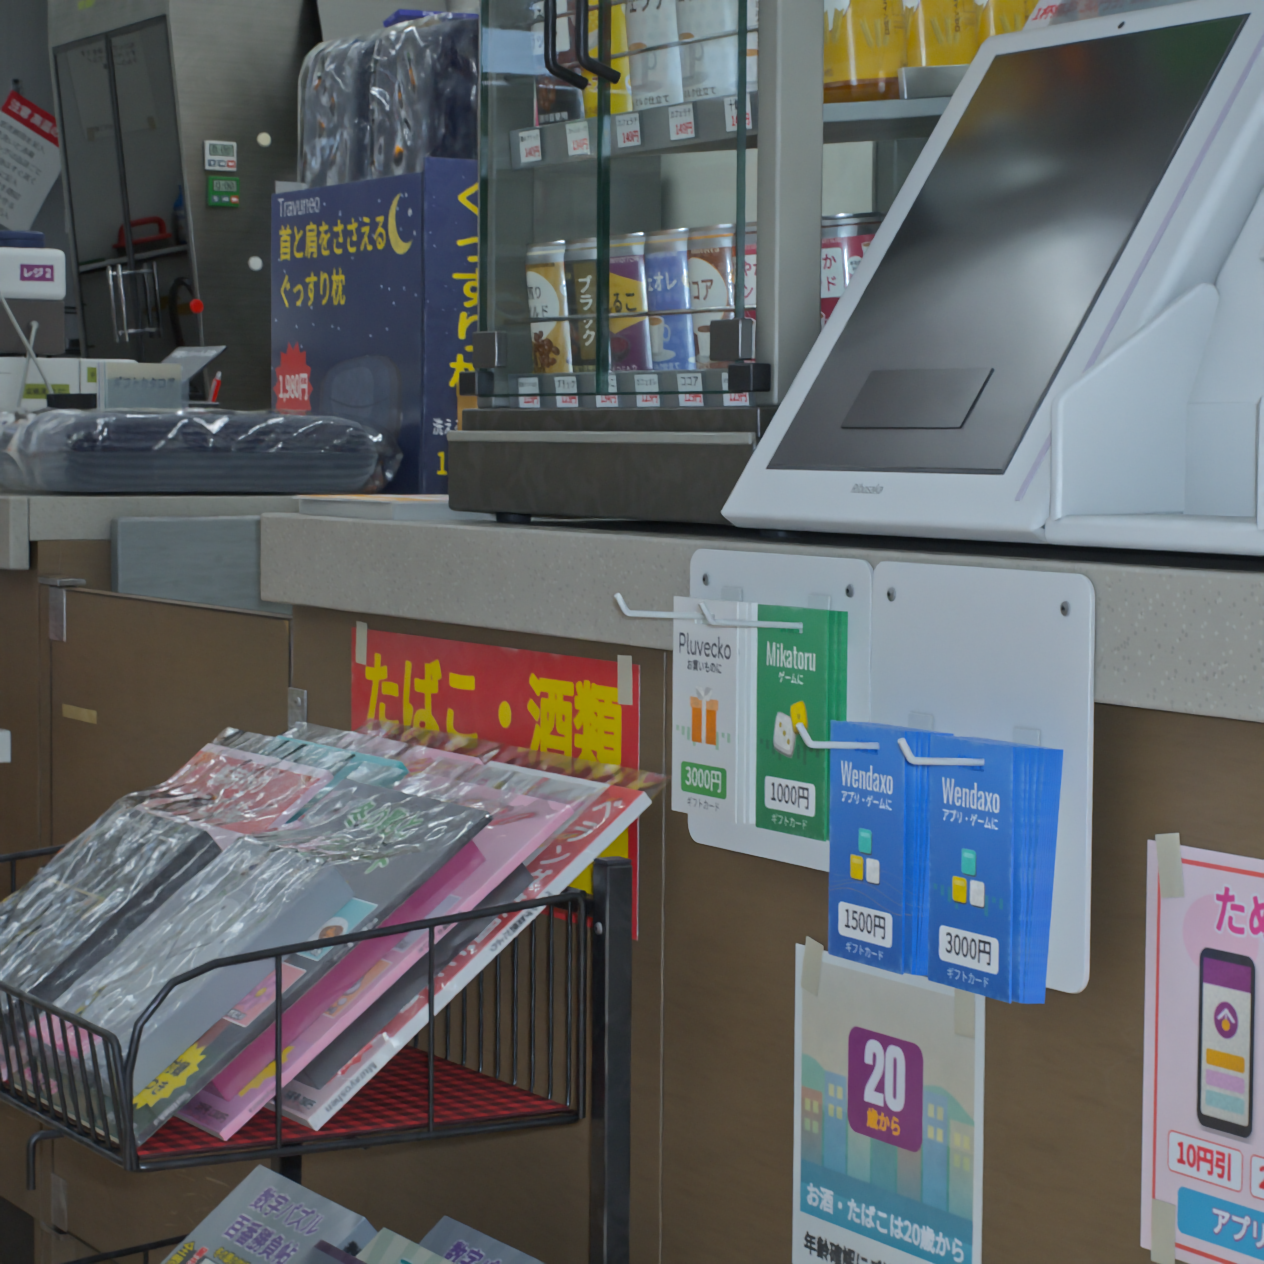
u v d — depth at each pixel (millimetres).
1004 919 1620
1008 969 1618
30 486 3151
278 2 6865
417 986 1960
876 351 1903
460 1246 2143
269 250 6888
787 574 1857
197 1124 1914
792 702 1820
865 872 1730
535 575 2134
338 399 3437
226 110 6820
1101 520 1631
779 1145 1940
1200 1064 1596
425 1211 2367
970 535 1734
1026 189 1872
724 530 2151
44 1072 1951
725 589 1913
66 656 3012
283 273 3555
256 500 3179
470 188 3279
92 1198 2987
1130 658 1593
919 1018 1807
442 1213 2343
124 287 7497
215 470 3186
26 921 2181
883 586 1772
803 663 1808
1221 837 1579
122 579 3086
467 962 1959
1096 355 1717
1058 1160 1700
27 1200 3140
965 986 1653
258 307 6883
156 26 7500
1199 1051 1596
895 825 1703
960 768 1653
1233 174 1725
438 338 3271
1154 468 1687
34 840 3097
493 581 2187
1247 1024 1564
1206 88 1781
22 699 3117
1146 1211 1635
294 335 3534
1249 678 1516
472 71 3290
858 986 1859
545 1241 2205
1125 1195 1651
